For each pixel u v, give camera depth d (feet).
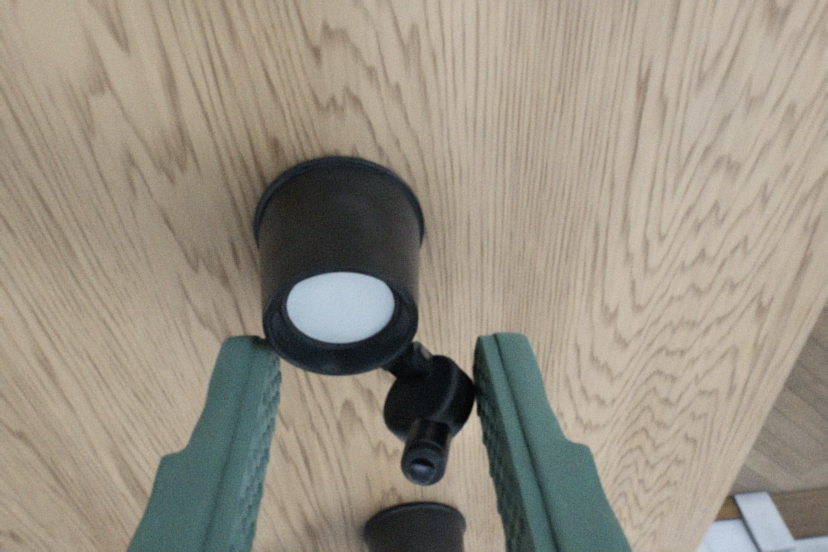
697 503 0.839
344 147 0.451
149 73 0.404
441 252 0.522
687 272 0.564
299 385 0.611
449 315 0.569
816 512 7.426
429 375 0.460
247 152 0.446
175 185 0.458
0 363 0.554
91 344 0.550
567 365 0.630
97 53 0.393
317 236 0.403
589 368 0.637
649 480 0.789
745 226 0.536
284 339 0.429
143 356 0.565
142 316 0.535
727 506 6.930
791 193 0.517
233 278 0.518
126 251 0.490
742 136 0.478
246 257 0.505
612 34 0.417
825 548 7.754
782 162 0.497
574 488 0.332
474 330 0.585
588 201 0.503
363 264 0.389
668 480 0.793
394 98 0.431
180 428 0.635
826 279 0.587
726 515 6.854
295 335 0.439
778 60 0.440
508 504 0.354
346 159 0.451
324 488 0.730
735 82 0.448
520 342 0.444
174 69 0.404
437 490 0.756
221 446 0.349
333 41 0.402
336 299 0.421
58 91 0.406
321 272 0.385
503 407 0.387
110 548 0.768
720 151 0.484
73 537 0.745
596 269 0.551
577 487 0.333
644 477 0.783
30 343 0.542
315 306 0.424
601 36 0.417
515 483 0.342
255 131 0.437
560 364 0.628
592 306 0.580
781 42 0.432
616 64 0.431
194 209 0.472
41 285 0.504
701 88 0.449
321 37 0.400
